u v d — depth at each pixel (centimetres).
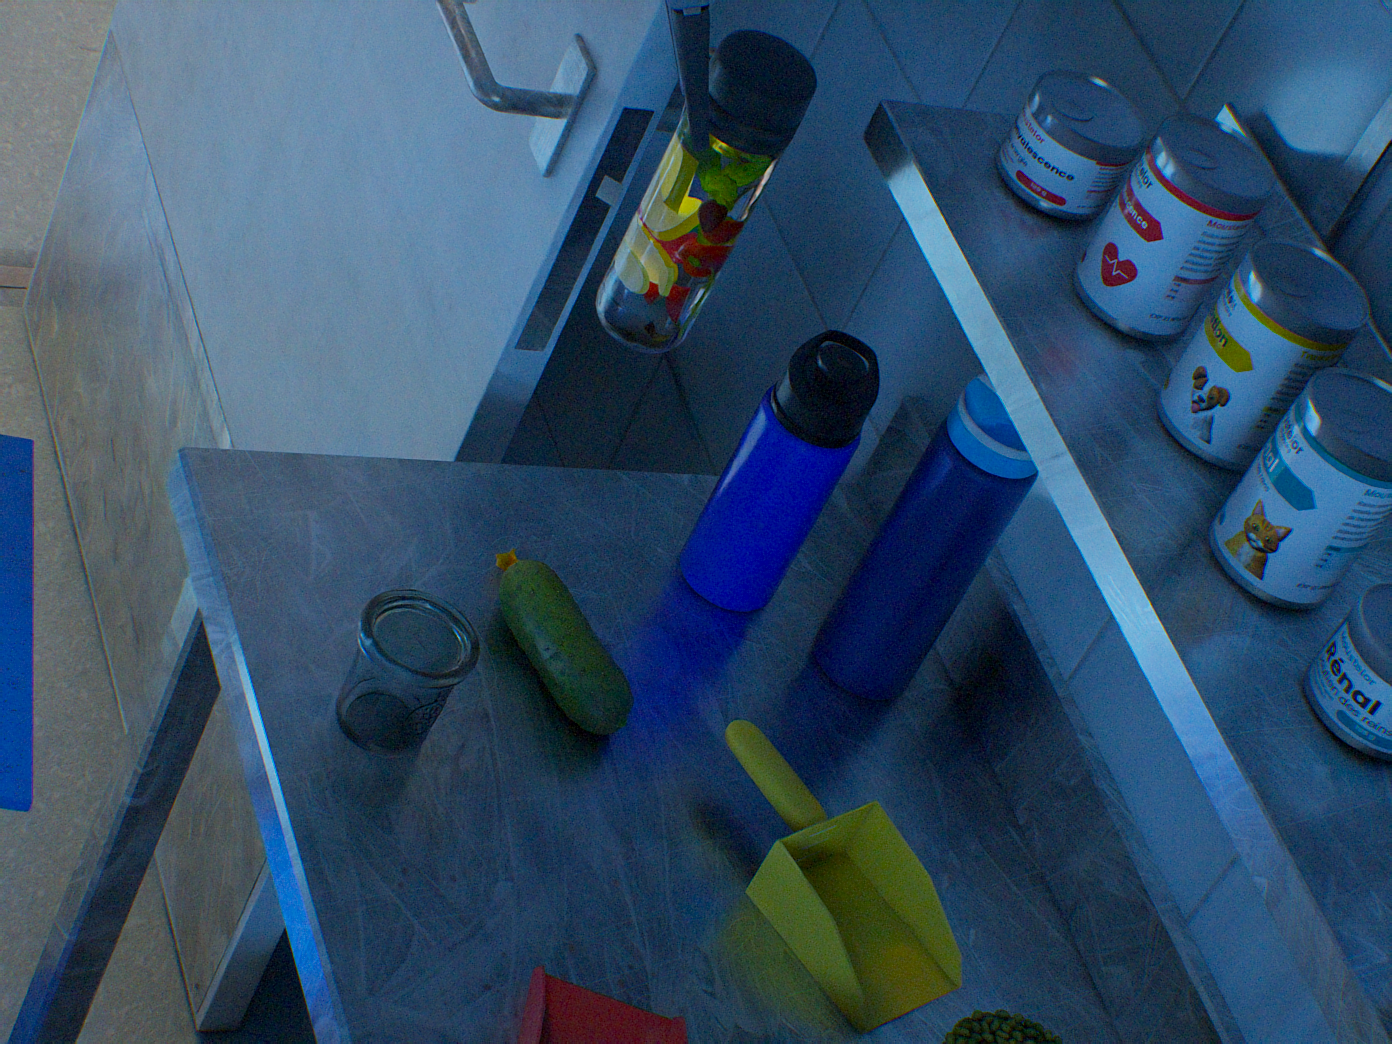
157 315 295.8
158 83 298.8
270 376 267.4
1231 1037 185.7
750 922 190.2
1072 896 200.0
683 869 191.3
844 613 207.1
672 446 255.9
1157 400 167.0
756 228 244.6
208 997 275.2
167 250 293.9
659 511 215.5
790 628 211.7
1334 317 159.9
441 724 192.4
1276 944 183.8
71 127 366.6
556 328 223.9
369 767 187.4
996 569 210.2
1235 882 187.5
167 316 293.1
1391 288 177.1
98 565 309.5
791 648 210.3
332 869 180.4
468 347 229.6
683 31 172.2
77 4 384.9
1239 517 157.2
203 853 277.6
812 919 187.8
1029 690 205.3
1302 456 153.1
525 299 220.9
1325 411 152.9
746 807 197.4
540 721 195.9
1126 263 168.8
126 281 305.0
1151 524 159.2
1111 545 157.6
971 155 178.9
